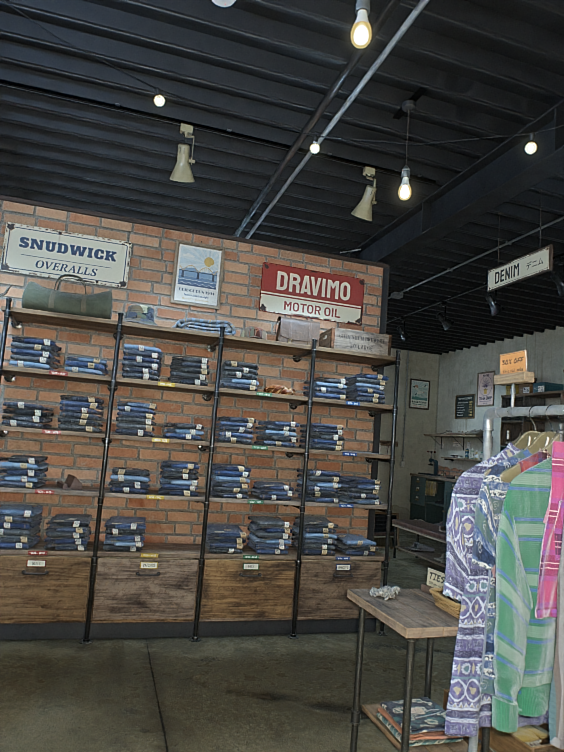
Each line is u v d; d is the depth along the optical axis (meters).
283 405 3.998
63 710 2.371
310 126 2.899
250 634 3.495
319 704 2.625
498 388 8.153
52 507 3.491
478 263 4.988
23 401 3.500
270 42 2.390
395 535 6.412
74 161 3.627
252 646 3.309
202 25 2.420
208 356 3.864
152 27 2.406
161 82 2.808
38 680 2.631
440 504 8.572
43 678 2.657
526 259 3.575
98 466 3.594
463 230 4.255
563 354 7.023
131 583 3.265
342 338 3.833
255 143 3.359
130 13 2.376
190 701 2.554
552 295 5.728
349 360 4.078
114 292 3.710
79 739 2.157
